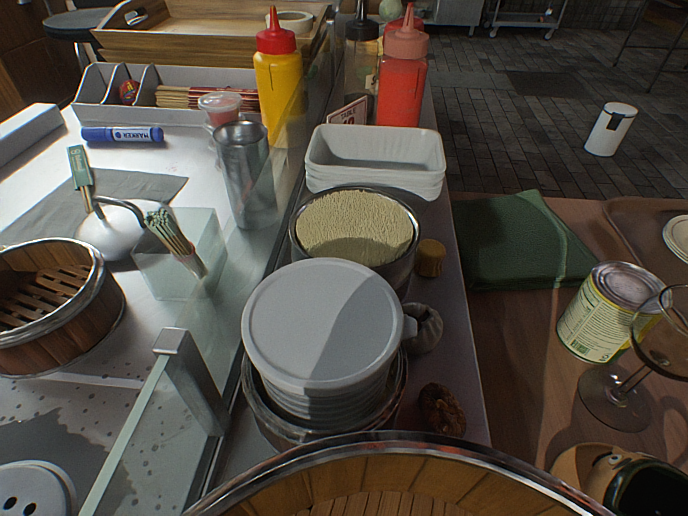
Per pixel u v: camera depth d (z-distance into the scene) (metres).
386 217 0.385
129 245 0.453
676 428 0.397
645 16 4.976
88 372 0.352
